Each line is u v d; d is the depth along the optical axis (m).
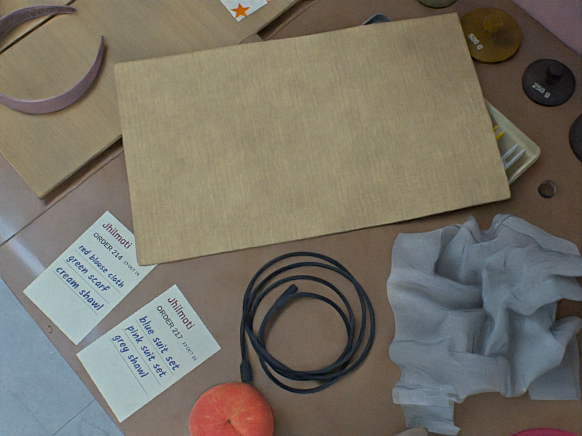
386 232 0.862
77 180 0.893
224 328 0.828
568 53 0.937
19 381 1.557
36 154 0.889
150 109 0.902
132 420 0.797
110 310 0.838
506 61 0.935
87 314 0.837
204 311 0.835
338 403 0.798
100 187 0.889
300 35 0.955
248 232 0.862
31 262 0.859
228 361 0.816
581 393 0.796
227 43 0.935
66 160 0.886
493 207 0.870
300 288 0.842
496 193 0.851
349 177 0.881
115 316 0.836
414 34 0.931
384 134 0.888
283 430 0.790
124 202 0.882
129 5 0.958
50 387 1.552
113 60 0.931
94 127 0.900
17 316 1.604
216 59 0.920
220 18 0.948
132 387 0.808
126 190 0.887
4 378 1.560
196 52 0.922
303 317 0.831
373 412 0.794
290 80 0.919
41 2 0.962
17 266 0.858
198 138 0.898
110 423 1.525
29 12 0.943
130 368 0.815
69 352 0.823
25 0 0.964
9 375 1.562
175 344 0.823
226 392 0.737
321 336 0.823
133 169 0.886
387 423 0.790
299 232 0.860
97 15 0.954
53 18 0.954
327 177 0.882
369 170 0.880
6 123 0.904
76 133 0.897
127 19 0.951
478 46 0.930
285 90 0.916
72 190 0.890
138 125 0.896
